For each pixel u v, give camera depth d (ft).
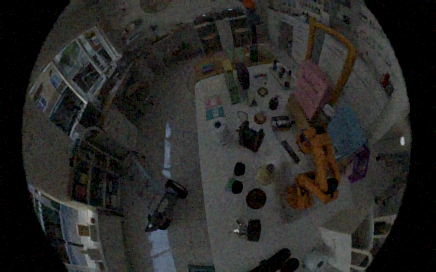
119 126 4.660
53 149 1.553
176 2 5.077
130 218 4.009
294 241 0.997
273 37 6.702
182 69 8.120
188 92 6.567
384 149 1.776
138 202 4.314
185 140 5.137
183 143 5.094
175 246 3.212
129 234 3.623
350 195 0.925
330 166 0.671
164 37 6.537
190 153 4.799
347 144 0.788
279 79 2.212
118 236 3.139
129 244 3.362
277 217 1.232
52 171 1.294
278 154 1.599
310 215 1.090
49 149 1.294
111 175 4.491
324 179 0.627
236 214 1.389
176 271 2.655
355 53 0.924
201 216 3.616
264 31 7.845
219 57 3.187
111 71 5.710
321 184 0.650
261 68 2.501
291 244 0.990
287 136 1.675
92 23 2.537
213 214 1.453
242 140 1.704
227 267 1.041
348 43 1.229
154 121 6.245
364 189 1.978
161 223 2.935
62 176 1.851
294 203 1.181
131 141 5.348
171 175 4.561
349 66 1.298
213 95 2.403
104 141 4.093
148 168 4.977
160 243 3.324
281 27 5.368
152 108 6.861
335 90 2.123
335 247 0.500
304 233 1.001
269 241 1.107
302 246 0.915
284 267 0.803
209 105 2.287
